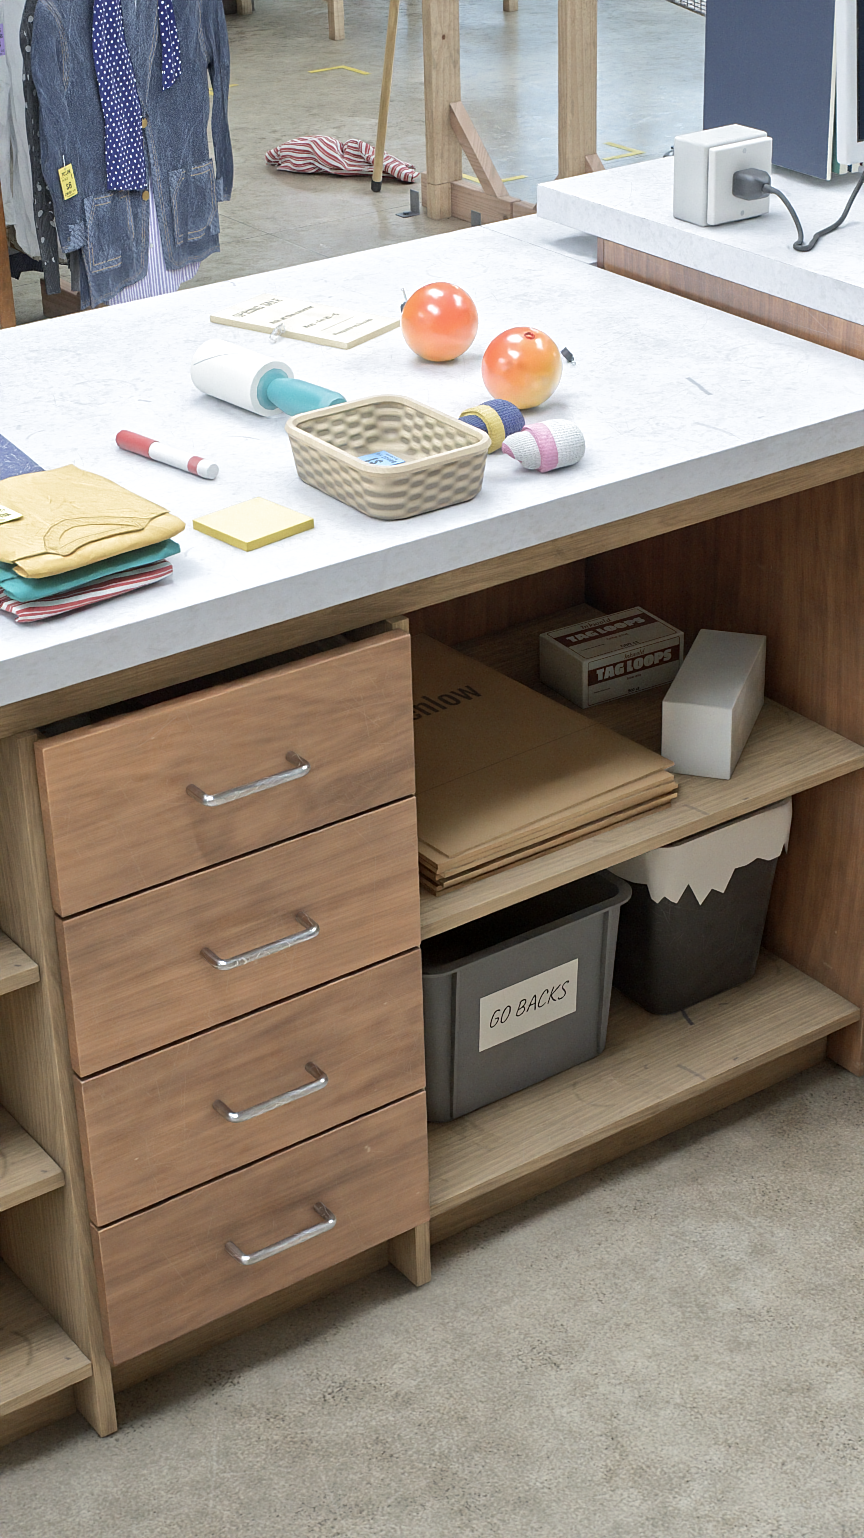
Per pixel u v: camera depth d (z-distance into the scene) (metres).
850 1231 2.574
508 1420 2.336
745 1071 2.690
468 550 2.126
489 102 7.352
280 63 7.938
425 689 2.691
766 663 2.729
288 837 2.145
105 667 1.951
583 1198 2.636
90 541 1.975
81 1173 2.180
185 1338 2.411
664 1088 2.642
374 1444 2.312
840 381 2.423
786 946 2.853
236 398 2.374
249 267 5.849
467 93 7.470
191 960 2.133
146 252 5.003
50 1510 2.247
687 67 7.717
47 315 5.528
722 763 2.563
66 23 4.640
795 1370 2.387
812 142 2.792
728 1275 2.516
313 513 2.147
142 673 2.025
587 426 2.327
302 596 2.039
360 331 2.583
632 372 2.464
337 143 6.612
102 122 4.787
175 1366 2.416
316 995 2.236
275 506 2.140
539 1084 2.655
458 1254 2.558
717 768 2.568
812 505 2.586
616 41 8.107
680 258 2.688
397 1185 2.397
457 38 6.014
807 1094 2.794
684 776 2.581
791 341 2.539
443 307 2.460
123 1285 2.233
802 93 2.784
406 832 2.225
